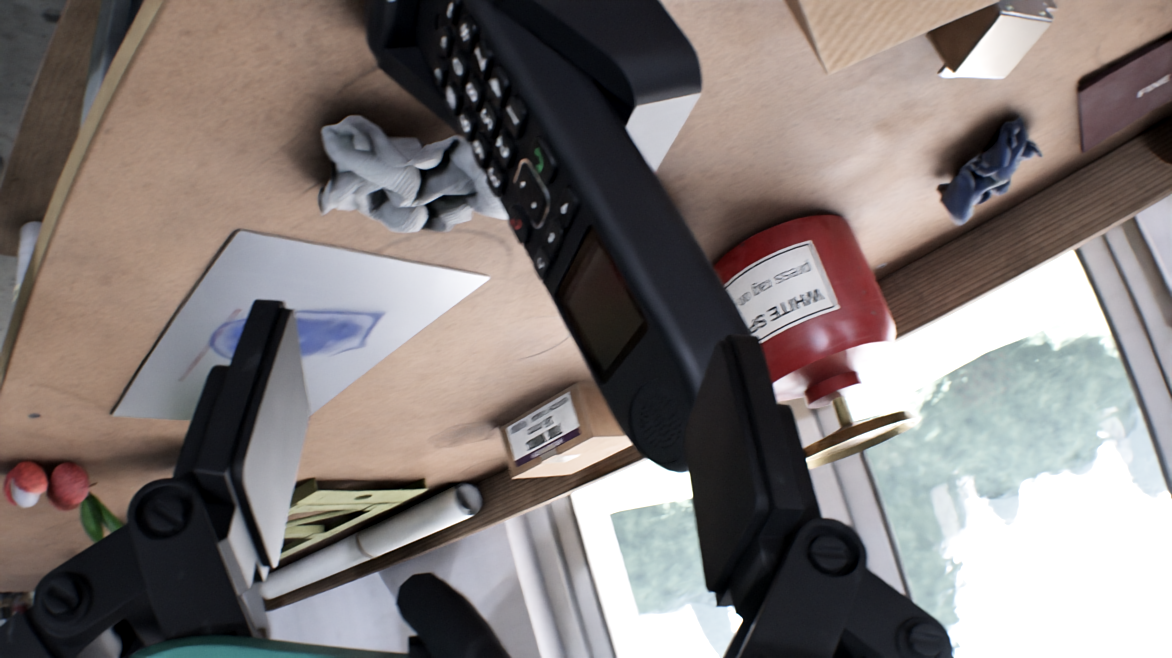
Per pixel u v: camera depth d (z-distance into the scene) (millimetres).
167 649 76
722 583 129
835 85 380
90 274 339
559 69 198
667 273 179
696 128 388
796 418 891
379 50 251
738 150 419
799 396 546
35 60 1069
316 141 313
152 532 96
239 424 107
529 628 1065
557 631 1089
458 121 240
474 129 229
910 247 642
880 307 506
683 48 199
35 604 85
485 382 659
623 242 180
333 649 84
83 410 477
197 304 399
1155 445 624
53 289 337
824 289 496
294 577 1211
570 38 194
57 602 85
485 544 1137
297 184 336
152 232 329
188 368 467
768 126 403
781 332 501
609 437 729
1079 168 576
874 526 823
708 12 306
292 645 83
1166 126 516
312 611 1446
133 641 97
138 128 264
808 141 429
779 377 507
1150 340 638
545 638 1065
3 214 1109
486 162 228
